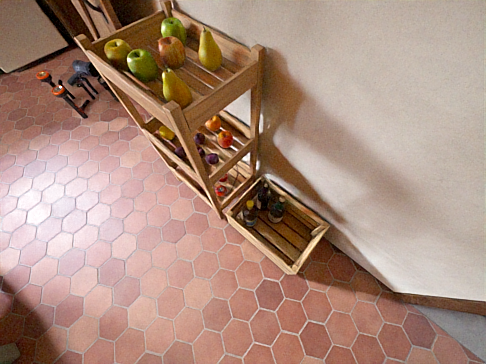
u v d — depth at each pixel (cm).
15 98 166.0
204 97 46.1
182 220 118.9
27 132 149.6
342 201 77.5
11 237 115.0
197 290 102.3
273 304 99.4
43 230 116.5
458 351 90.8
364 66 40.0
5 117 156.5
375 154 52.6
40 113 158.2
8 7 152.7
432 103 36.7
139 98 50.0
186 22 62.8
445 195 47.3
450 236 54.4
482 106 32.5
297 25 43.4
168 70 44.2
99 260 109.1
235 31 55.8
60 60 188.7
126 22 96.6
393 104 41.3
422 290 82.7
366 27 35.6
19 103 163.3
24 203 124.2
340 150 60.0
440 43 30.8
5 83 174.3
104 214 120.7
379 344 92.2
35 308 99.3
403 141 45.2
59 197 125.9
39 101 164.2
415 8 30.0
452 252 57.8
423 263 70.2
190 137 50.5
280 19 45.0
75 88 171.0
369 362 89.3
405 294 93.0
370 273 105.5
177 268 107.0
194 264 107.9
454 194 45.6
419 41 32.2
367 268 103.9
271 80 59.3
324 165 69.9
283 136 74.4
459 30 28.6
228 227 116.8
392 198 59.1
